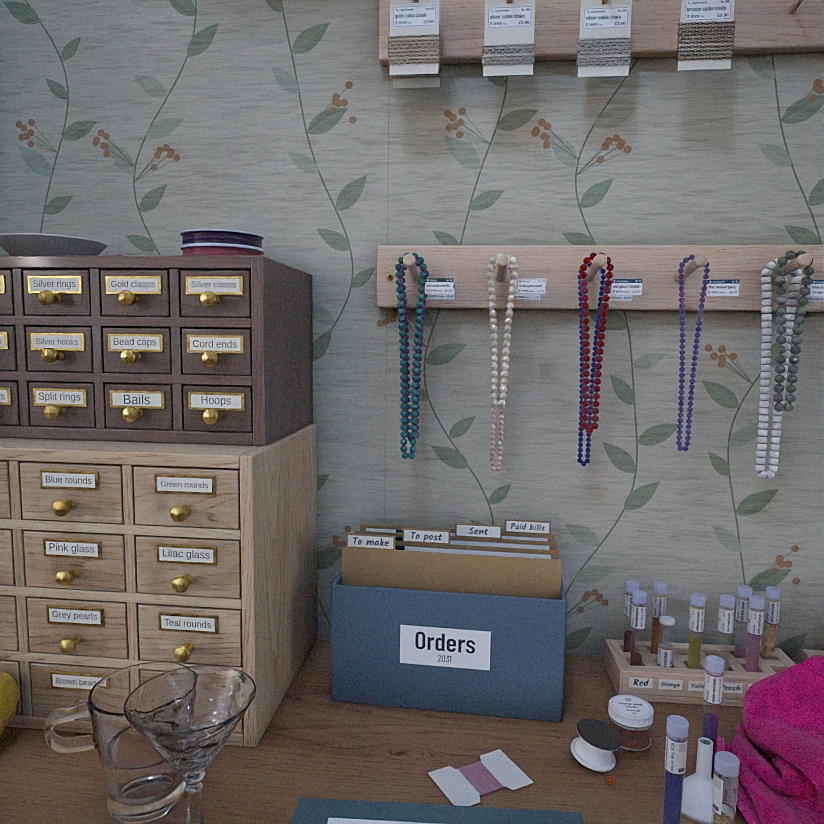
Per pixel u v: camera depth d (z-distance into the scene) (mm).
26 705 618
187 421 622
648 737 607
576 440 758
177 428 624
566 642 786
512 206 737
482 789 543
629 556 766
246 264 598
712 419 739
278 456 640
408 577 680
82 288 619
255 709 592
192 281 605
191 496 577
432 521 788
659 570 764
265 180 765
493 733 623
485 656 645
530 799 534
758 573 752
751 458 739
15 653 613
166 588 589
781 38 673
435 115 736
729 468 743
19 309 629
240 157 765
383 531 765
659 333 735
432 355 766
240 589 583
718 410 737
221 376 614
